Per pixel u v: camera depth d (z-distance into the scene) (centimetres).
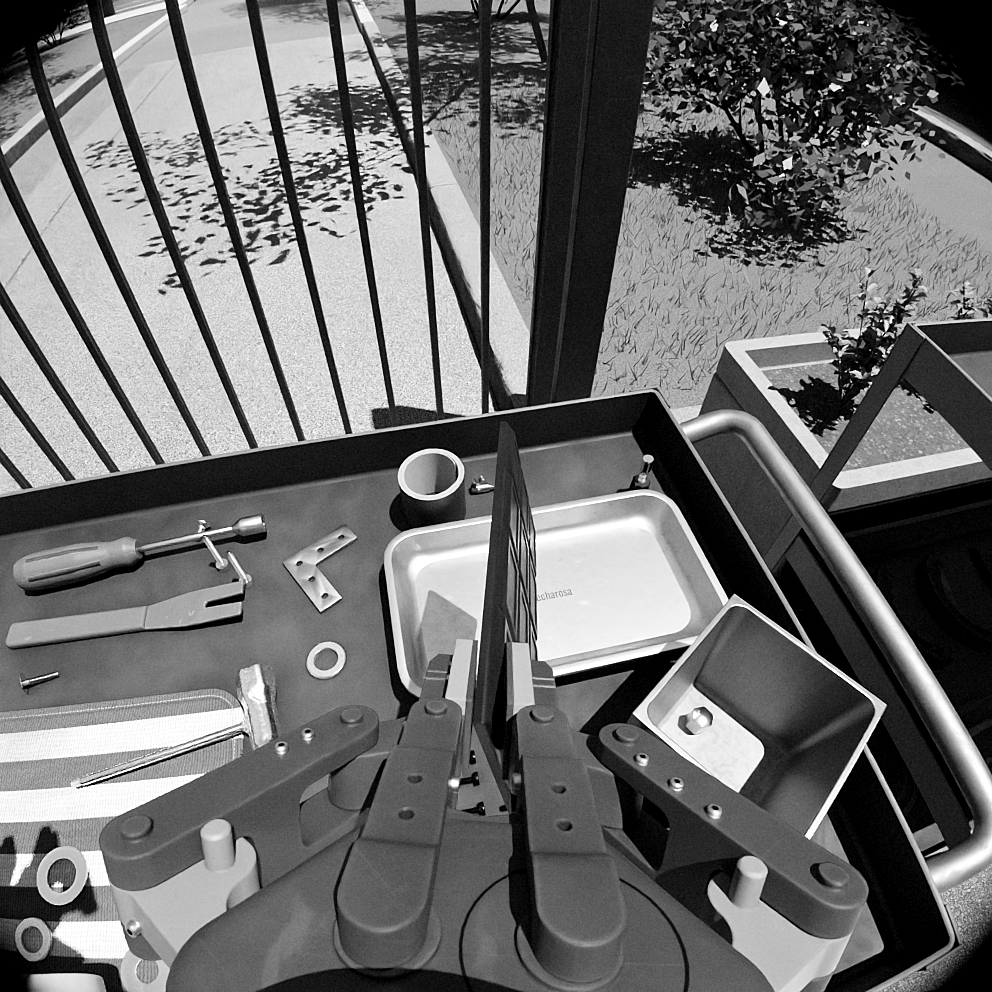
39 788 34.6
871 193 271.5
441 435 50.8
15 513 46.4
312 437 171.6
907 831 28.8
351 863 7.6
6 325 217.2
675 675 30.3
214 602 44.1
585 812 9.3
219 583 45.2
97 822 33.5
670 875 10.6
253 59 515.4
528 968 6.9
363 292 222.7
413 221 262.1
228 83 453.9
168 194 294.4
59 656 41.0
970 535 88.0
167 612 42.7
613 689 39.7
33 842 32.4
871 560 85.2
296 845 10.8
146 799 34.6
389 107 382.7
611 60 89.1
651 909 8.0
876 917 30.1
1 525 47.0
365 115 371.6
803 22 187.5
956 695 71.1
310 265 102.1
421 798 9.4
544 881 7.5
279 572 45.9
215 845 8.8
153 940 8.0
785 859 8.8
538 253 110.0
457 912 7.9
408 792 9.5
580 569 44.7
